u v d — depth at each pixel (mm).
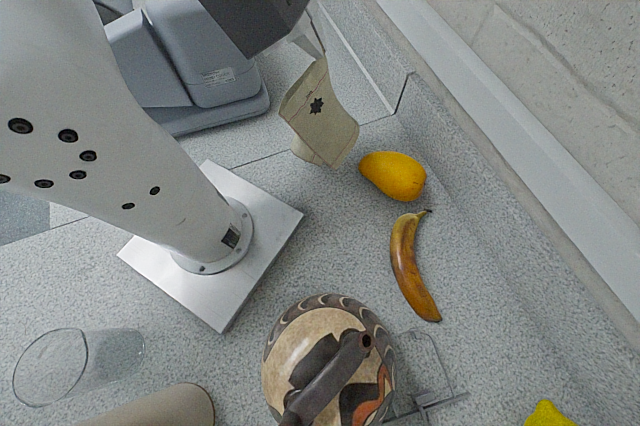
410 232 385
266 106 493
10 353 351
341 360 198
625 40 197
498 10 274
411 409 323
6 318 368
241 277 370
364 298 375
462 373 338
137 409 233
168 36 347
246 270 373
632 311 235
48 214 1413
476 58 312
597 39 211
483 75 301
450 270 390
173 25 335
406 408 324
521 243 332
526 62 267
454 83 332
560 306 312
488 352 347
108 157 155
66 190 157
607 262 240
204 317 349
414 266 365
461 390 331
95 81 135
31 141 122
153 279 369
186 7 326
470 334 356
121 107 148
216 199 298
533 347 349
